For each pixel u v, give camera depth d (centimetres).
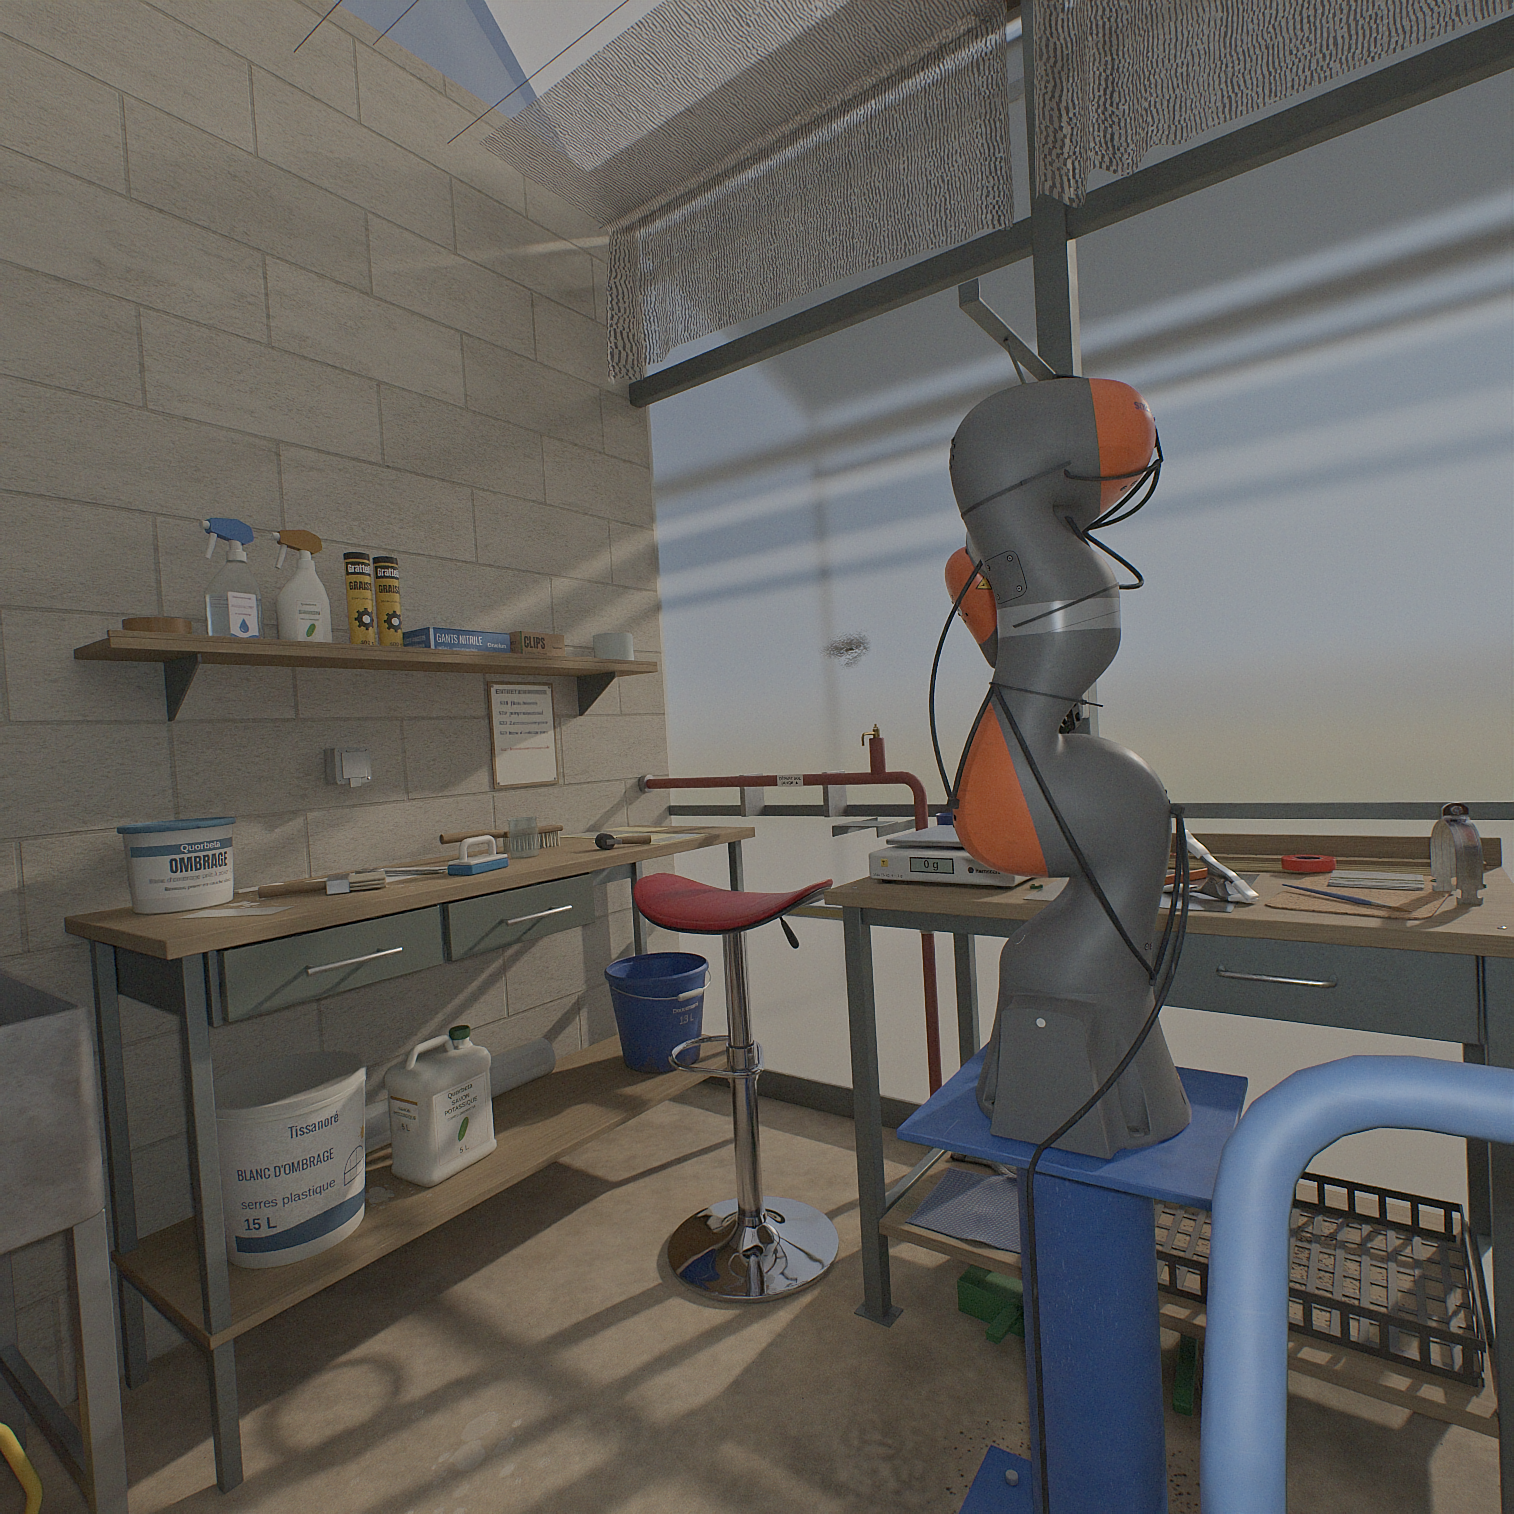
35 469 157.9
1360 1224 156.2
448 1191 175.8
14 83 157.2
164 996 147.6
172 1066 172.5
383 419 213.5
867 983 166.3
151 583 172.2
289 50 197.6
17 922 153.8
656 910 186.3
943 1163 187.1
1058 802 94.2
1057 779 94.7
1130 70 178.7
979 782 98.5
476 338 236.4
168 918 149.4
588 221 271.7
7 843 153.0
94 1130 113.5
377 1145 193.6
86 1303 113.3
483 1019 231.4
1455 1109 28.6
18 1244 106.3
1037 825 95.2
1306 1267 145.0
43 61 160.7
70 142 163.7
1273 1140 30.7
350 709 204.4
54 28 162.2
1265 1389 27.7
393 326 216.5
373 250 212.8
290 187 196.9
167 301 176.0
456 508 229.6
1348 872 148.5
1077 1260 96.7
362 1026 204.4
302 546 186.1
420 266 223.2
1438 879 132.2
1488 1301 134.4
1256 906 130.9
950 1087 109.5
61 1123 110.1
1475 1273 141.1
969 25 196.4
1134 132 177.9
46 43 161.2
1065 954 95.8
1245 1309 28.8
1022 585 95.2
